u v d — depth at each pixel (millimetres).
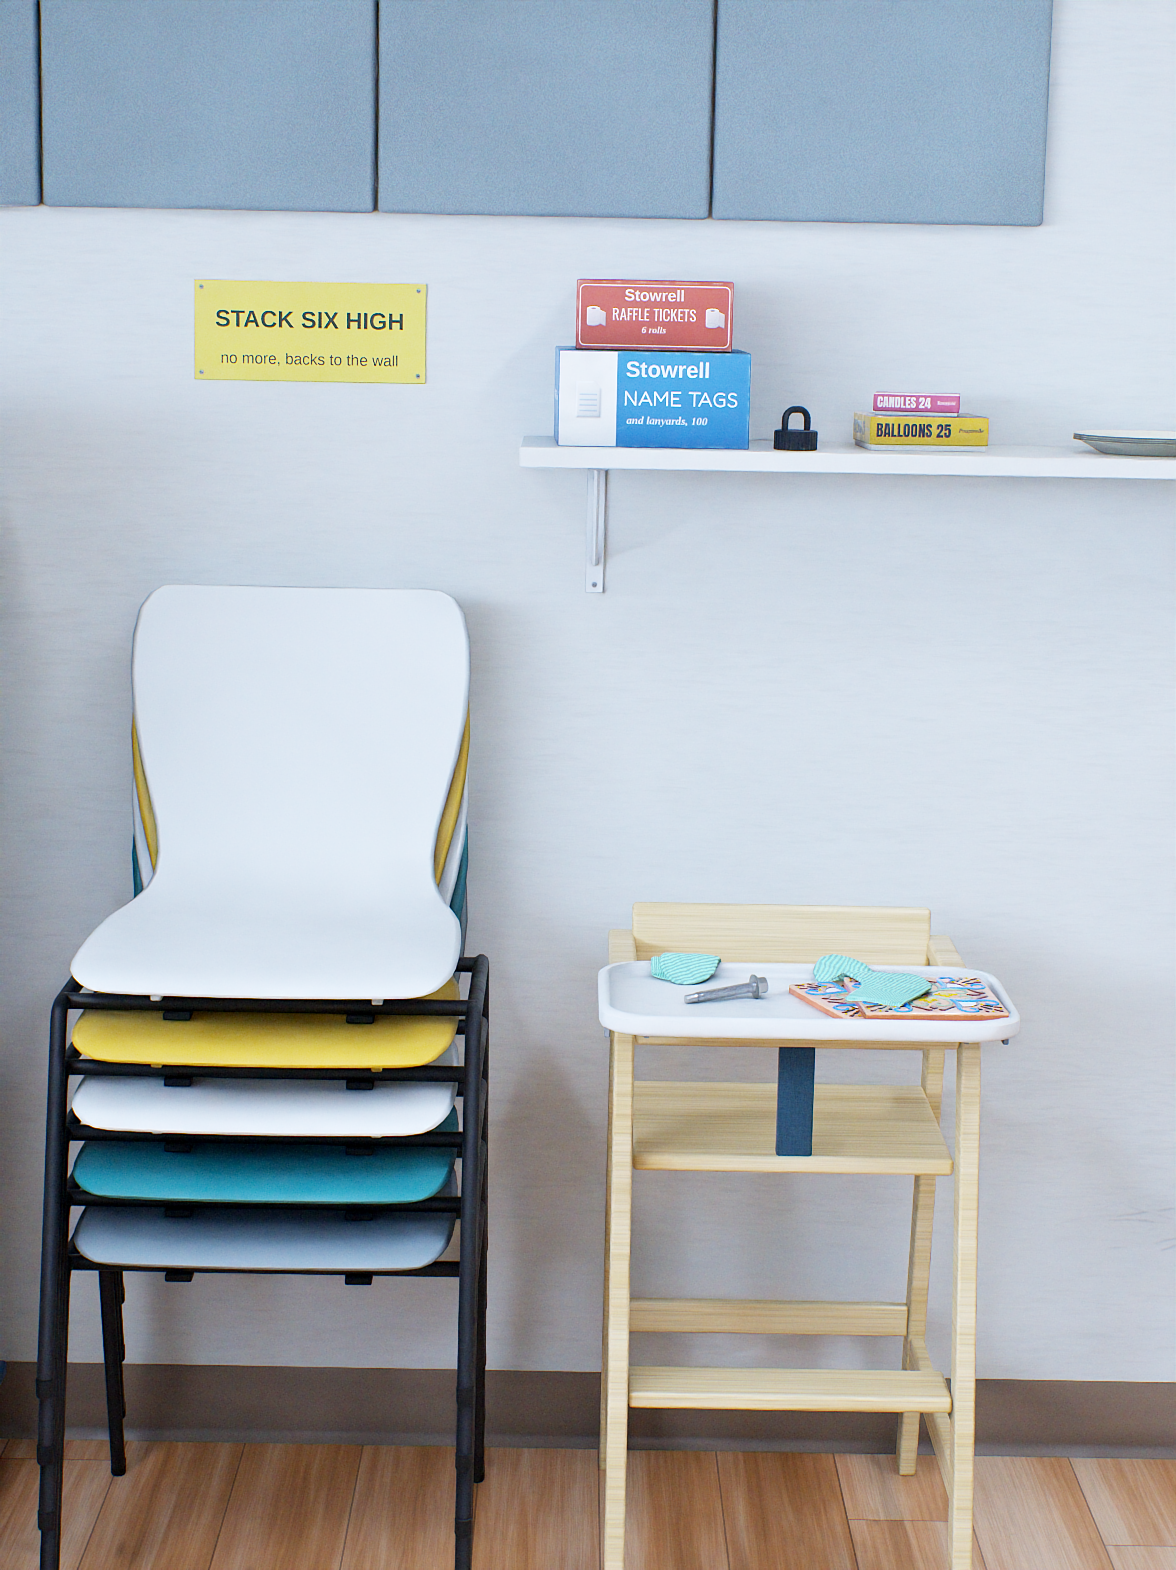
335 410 3497
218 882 3405
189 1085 3157
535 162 3423
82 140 3417
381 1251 3101
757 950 3426
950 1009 2992
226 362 3483
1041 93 3411
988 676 3556
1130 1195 3673
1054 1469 3683
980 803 3584
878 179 3428
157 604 3447
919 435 3340
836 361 3489
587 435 3297
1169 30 3422
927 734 3569
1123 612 3543
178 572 3531
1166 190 3454
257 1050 3061
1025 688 3559
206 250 3464
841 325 3481
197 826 3431
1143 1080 3647
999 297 3476
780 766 3575
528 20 3395
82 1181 3079
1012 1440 3726
